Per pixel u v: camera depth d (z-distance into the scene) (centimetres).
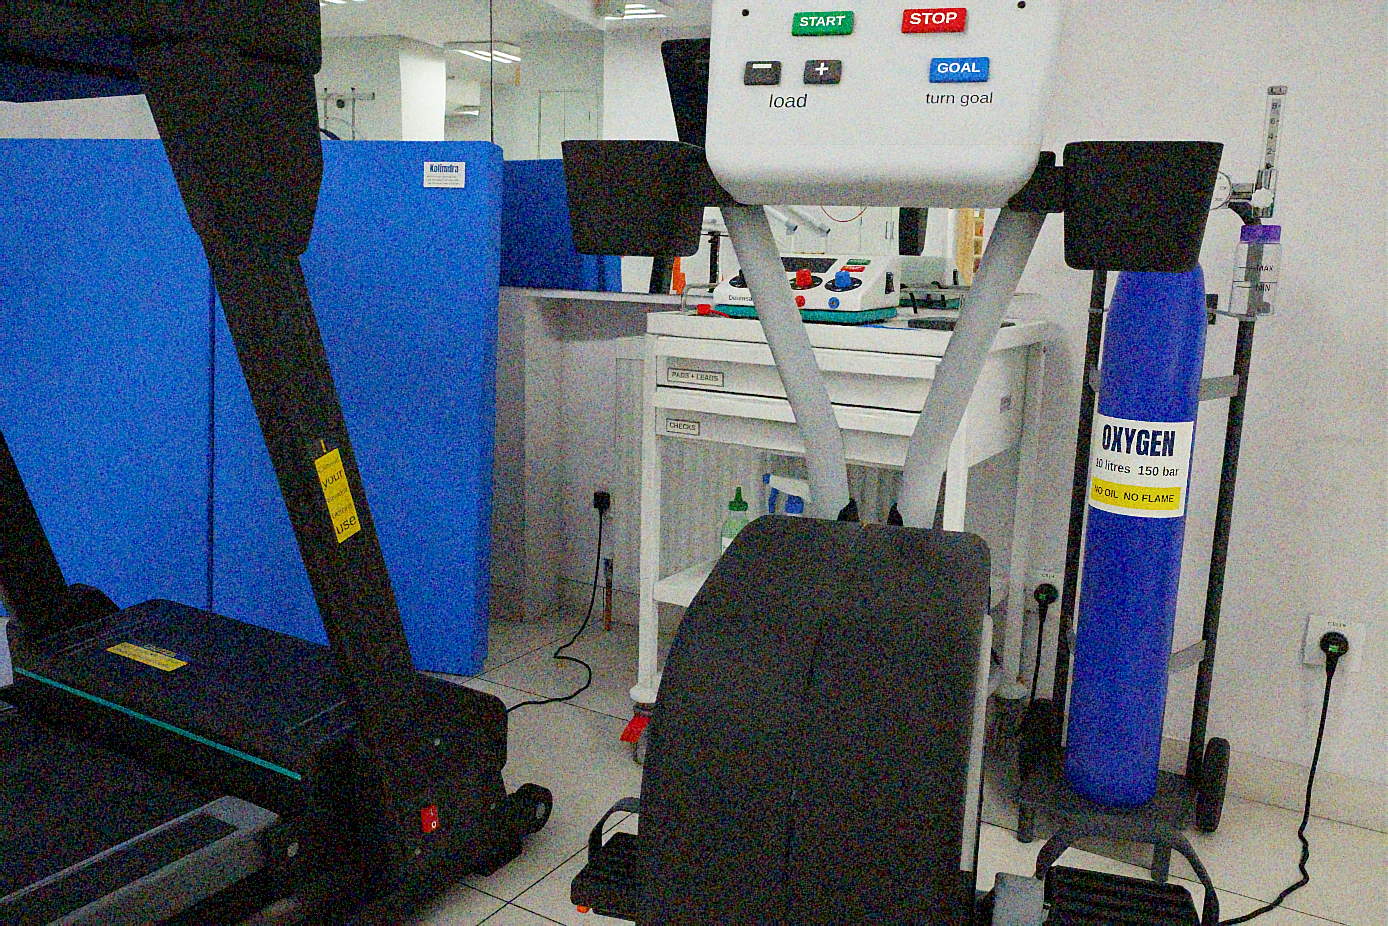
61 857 133.6
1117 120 190.6
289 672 169.6
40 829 139.6
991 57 78.8
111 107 303.9
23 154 255.4
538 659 251.1
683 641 78.9
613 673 244.2
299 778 146.3
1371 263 174.9
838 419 171.1
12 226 257.9
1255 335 184.6
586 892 106.6
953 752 71.1
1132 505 166.7
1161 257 76.4
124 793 149.0
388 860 147.7
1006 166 76.8
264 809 143.6
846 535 93.3
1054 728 194.2
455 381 233.7
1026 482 201.0
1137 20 186.7
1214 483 191.1
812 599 81.7
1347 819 187.3
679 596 195.3
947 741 71.3
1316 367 180.8
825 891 71.4
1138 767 173.8
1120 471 167.0
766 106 82.2
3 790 149.0
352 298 238.0
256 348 121.8
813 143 80.5
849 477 227.9
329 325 239.8
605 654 255.2
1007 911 70.5
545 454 274.1
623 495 257.0
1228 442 174.6
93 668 171.8
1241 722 194.5
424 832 151.9
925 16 80.4
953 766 70.8
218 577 251.9
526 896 160.8
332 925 141.1
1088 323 183.4
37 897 123.2
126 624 188.4
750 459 239.1
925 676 74.1
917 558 88.4
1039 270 200.8
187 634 184.0
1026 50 78.3
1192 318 161.4
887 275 196.8
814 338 174.8
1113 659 171.4
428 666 240.7
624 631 270.5
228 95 113.8
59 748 161.3
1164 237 76.0
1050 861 72.1
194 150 112.2
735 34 84.3
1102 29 189.7
